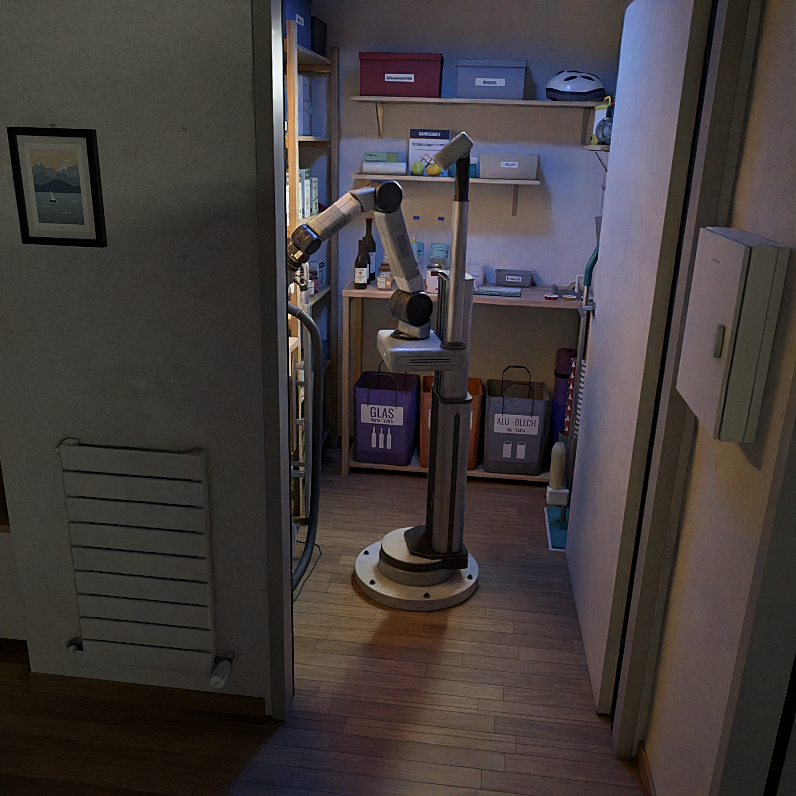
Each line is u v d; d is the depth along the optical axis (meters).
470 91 3.421
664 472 1.860
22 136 1.793
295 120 2.919
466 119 3.649
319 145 3.722
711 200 1.656
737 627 1.443
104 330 1.939
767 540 1.291
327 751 2.128
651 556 1.933
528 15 3.479
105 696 2.294
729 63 1.571
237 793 1.983
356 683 2.398
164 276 1.875
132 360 1.956
